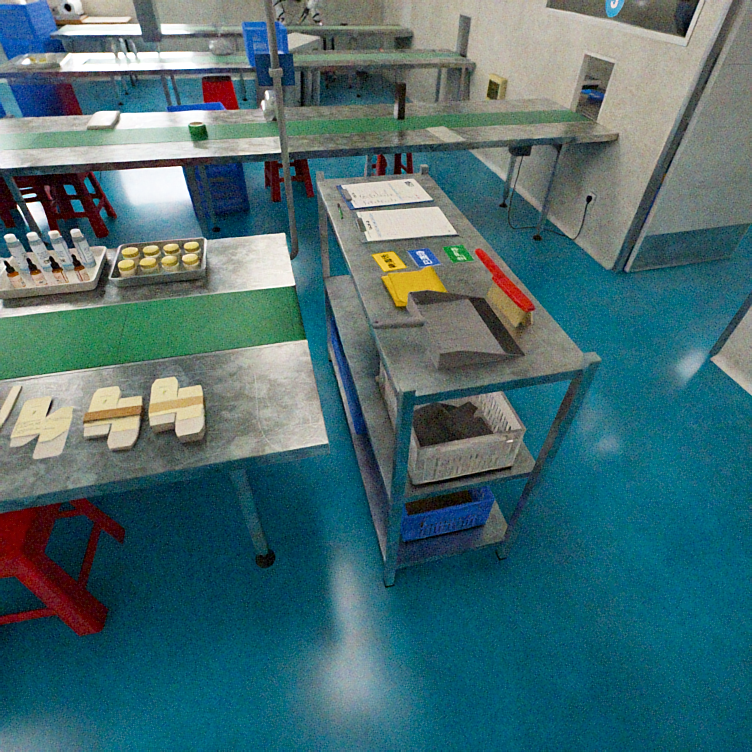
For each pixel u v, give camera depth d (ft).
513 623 4.998
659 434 6.995
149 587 5.188
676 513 6.019
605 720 4.388
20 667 4.597
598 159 10.471
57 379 4.015
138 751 4.145
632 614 5.093
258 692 4.489
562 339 3.635
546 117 10.505
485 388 3.271
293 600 5.121
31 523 4.135
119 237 11.151
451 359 3.307
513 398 7.482
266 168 13.277
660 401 7.507
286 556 5.484
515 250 11.118
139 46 22.590
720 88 7.969
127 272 5.119
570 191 11.584
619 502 6.120
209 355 4.290
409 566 5.429
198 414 3.639
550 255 10.976
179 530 5.693
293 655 4.728
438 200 5.548
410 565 5.061
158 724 4.290
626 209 9.880
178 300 4.914
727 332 8.033
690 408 7.407
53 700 4.406
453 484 4.280
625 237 10.004
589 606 5.145
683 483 6.361
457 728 4.318
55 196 11.194
